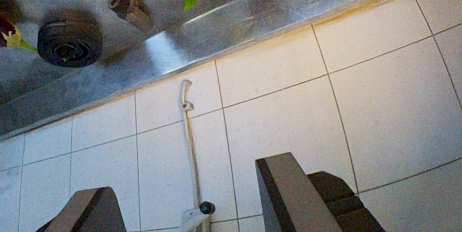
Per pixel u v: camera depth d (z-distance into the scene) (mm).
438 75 423
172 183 652
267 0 626
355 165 468
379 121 467
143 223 656
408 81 455
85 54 772
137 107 776
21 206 891
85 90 840
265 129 582
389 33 498
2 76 897
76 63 791
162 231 625
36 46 785
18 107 995
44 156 907
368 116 481
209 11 699
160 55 737
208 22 692
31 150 950
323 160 502
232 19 659
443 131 393
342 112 510
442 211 355
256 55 645
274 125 575
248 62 650
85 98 829
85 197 64
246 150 589
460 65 401
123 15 646
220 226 564
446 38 428
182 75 734
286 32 597
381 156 447
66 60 754
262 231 518
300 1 582
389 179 427
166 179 663
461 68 398
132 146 743
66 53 771
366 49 517
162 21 725
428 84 431
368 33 523
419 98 435
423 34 458
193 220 515
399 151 431
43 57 764
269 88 605
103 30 745
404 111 445
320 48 571
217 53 653
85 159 812
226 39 651
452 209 346
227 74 669
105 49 808
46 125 949
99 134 815
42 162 903
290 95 576
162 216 637
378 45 505
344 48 543
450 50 418
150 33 760
